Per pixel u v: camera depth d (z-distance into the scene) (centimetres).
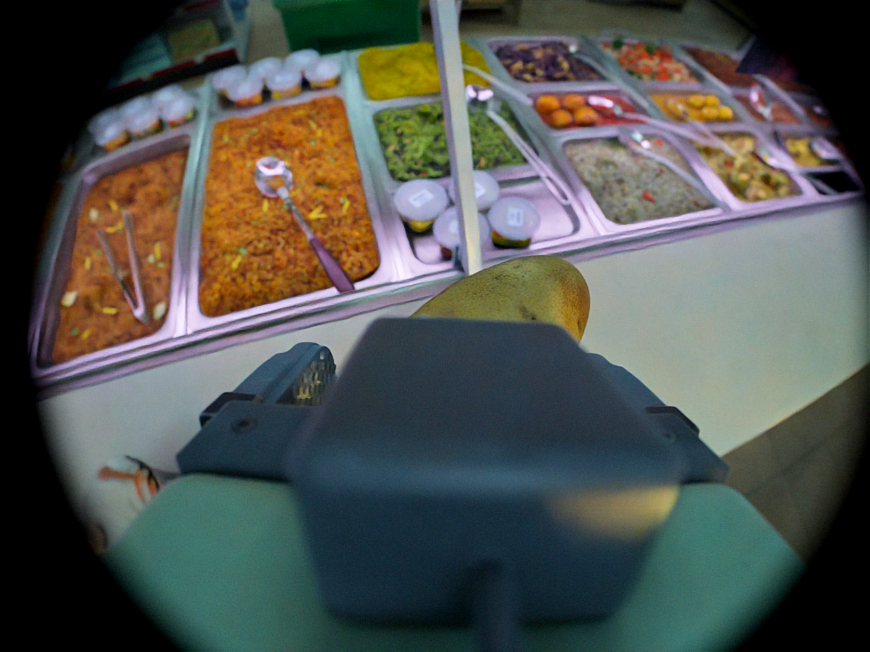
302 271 51.8
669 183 66.1
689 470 5.4
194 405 36.4
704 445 6.1
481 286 14.0
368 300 43.6
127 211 61.2
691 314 44.8
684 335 43.4
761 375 41.6
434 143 65.4
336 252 54.0
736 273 48.2
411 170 63.3
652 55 91.1
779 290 47.7
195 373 37.9
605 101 79.6
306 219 57.9
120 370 37.1
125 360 38.0
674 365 41.6
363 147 65.4
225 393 7.9
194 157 62.7
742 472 114.0
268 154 64.9
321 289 52.7
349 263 53.3
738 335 43.9
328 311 42.7
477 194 57.7
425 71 74.3
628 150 66.9
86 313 52.0
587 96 80.7
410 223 58.4
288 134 63.4
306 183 59.5
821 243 53.1
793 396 40.6
